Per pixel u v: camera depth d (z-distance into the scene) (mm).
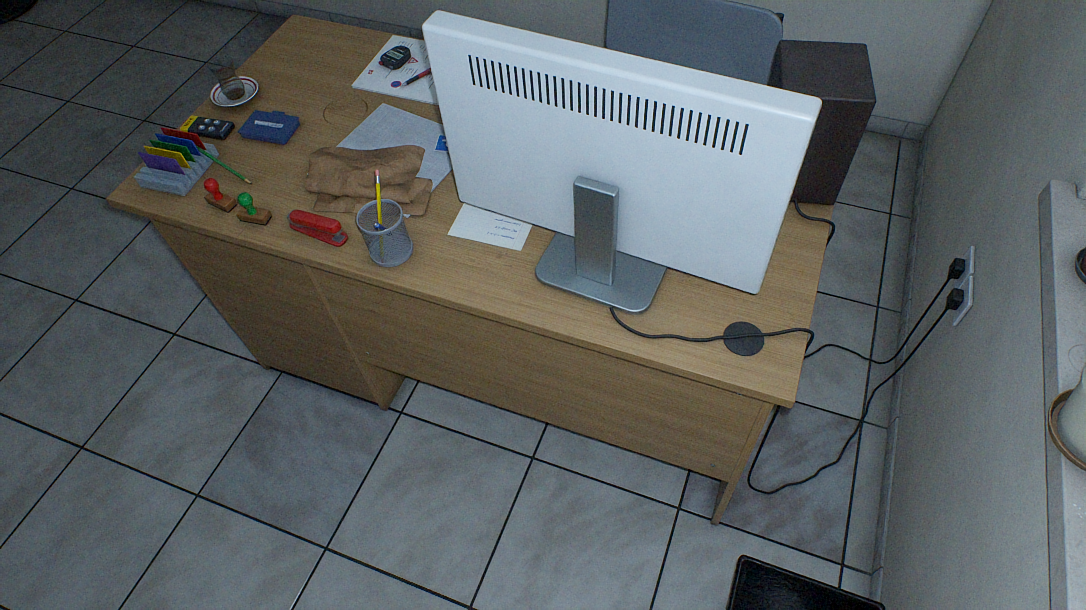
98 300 2234
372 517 1772
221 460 1887
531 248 1293
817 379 1943
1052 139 1305
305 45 1714
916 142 2479
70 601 1686
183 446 1915
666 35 1706
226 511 1800
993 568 1063
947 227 1841
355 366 1763
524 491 1793
